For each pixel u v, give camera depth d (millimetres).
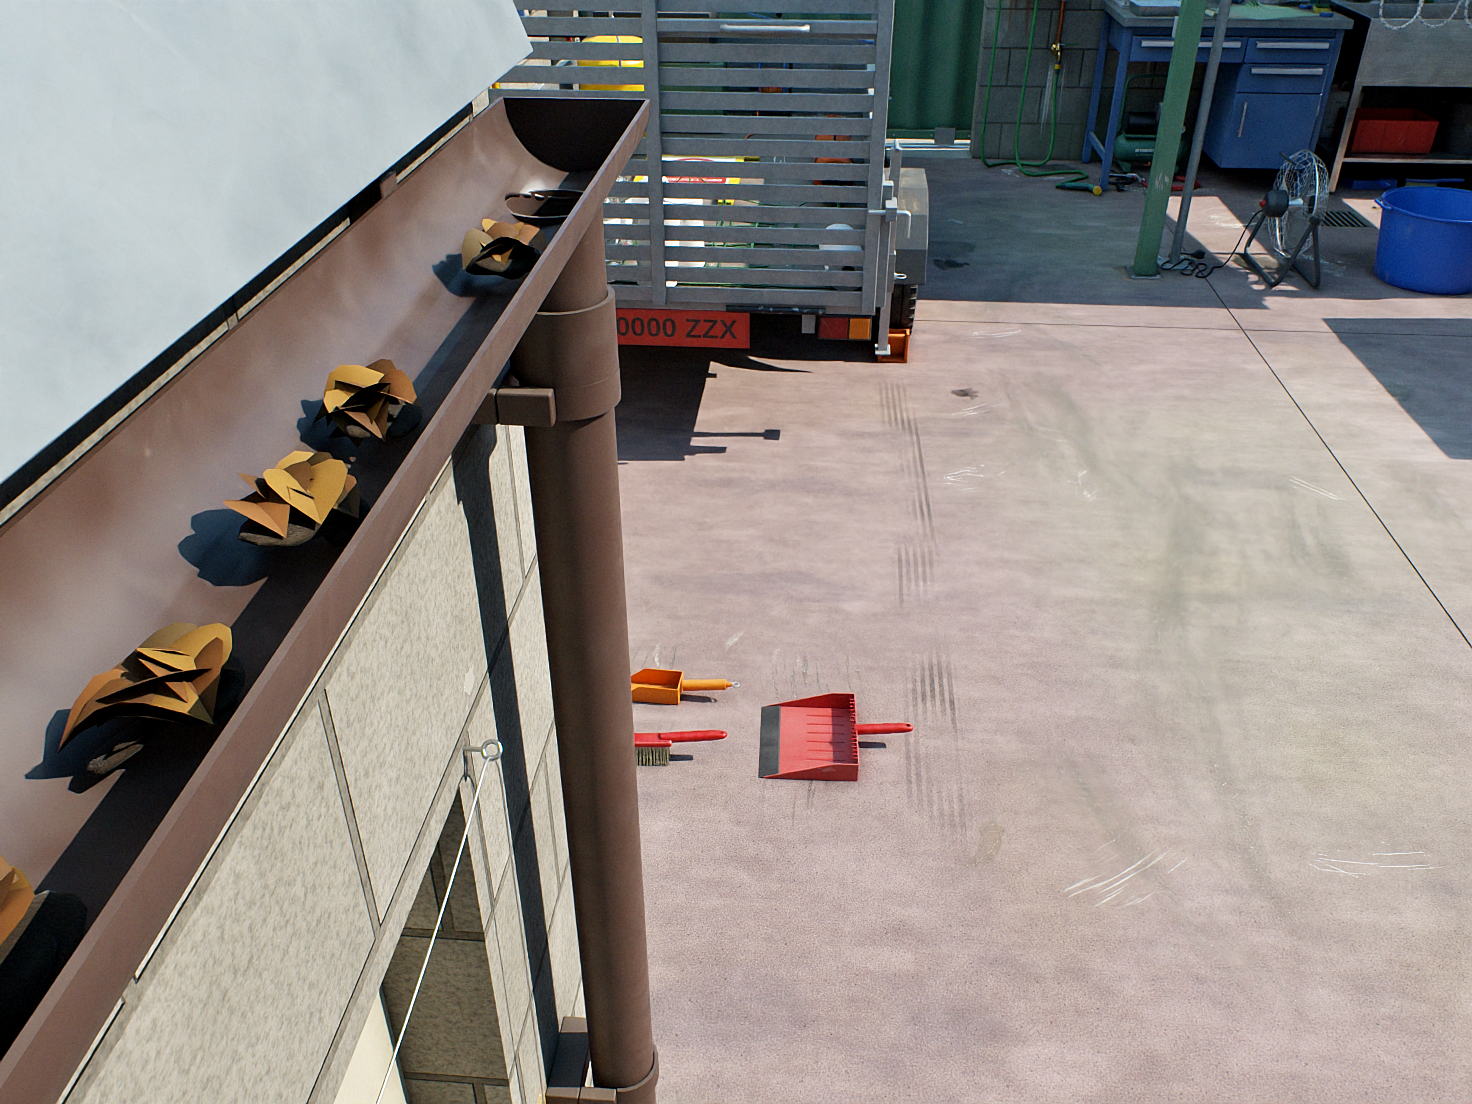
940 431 4036
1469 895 2339
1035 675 2923
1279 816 2520
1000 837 2470
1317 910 2308
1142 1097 1979
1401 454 3891
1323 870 2394
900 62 7050
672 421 4104
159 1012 501
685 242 3696
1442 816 2519
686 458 3876
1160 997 2142
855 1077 2010
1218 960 2210
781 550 3406
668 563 3349
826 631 3077
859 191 3429
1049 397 4261
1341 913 2302
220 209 446
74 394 353
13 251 345
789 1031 2085
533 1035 1209
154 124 421
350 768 697
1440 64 6005
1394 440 3975
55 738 348
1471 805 2546
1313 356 4565
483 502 947
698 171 3436
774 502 3635
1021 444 3955
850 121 3328
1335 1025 2093
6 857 315
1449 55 5980
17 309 341
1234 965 2200
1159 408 4184
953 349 4628
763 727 2760
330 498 429
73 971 226
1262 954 2221
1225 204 6242
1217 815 2522
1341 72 6247
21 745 340
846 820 2512
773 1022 2100
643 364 4512
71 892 309
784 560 3361
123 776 345
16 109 360
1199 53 6026
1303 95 6091
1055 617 3127
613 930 1151
